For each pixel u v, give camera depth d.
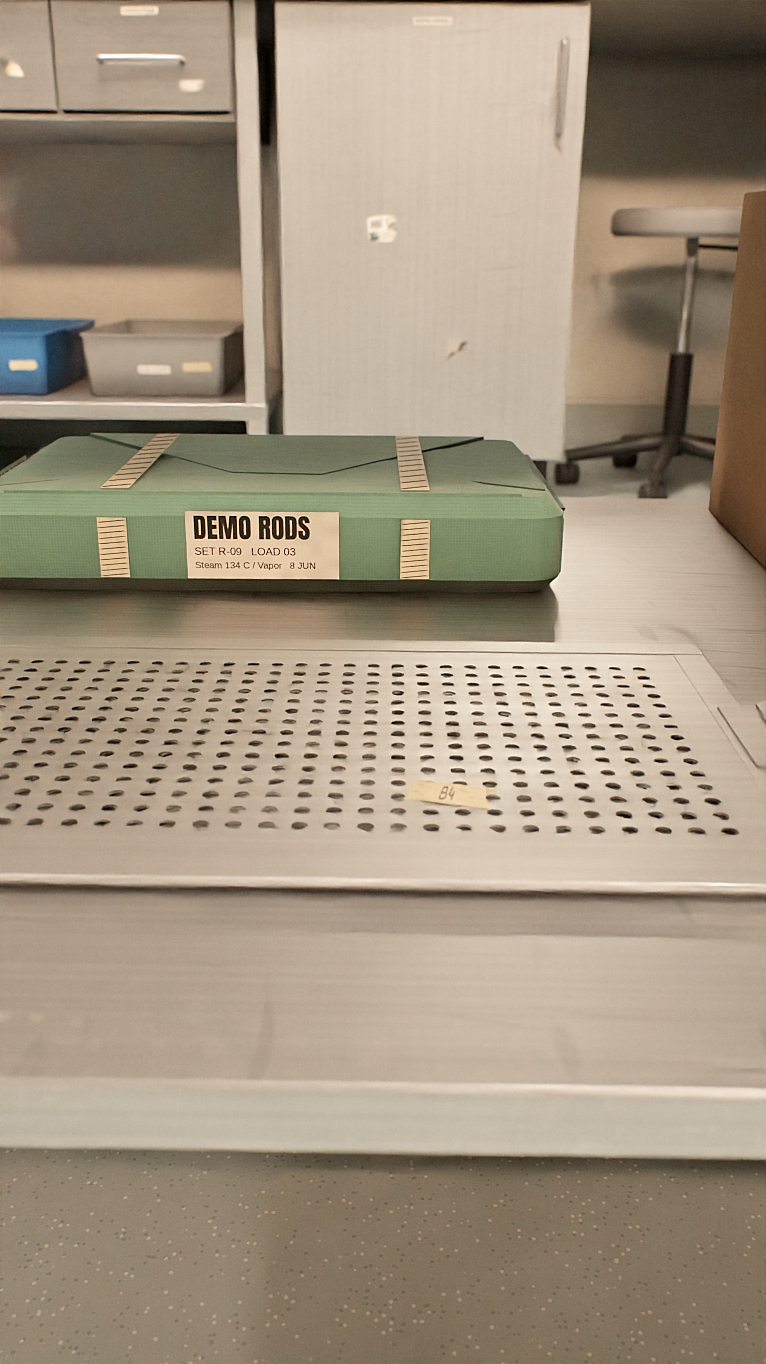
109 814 0.463
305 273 2.117
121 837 0.445
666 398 2.437
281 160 2.049
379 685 0.598
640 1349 0.564
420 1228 0.632
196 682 0.623
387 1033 0.351
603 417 2.862
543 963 0.386
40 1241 0.621
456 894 0.425
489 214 2.077
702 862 0.430
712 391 2.839
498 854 0.436
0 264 2.752
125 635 0.695
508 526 0.756
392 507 0.756
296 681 0.604
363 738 0.535
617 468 2.705
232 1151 0.684
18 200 2.701
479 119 2.022
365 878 0.417
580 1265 0.610
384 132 2.031
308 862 0.427
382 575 0.767
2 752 0.517
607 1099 0.329
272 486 0.775
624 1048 0.346
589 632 0.708
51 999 0.365
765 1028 0.355
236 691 0.588
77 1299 0.588
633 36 2.319
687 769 0.507
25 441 2.900
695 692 0.592
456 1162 0.677
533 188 2.061
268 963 0.384
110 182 2.685
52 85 2.011
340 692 0.588
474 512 0.756
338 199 2.071
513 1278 0.602
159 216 2.710
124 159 2.666
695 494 2.439
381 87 2.005
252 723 0.550
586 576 0.824
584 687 0.597
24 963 0.383
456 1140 0.335
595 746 0.530
